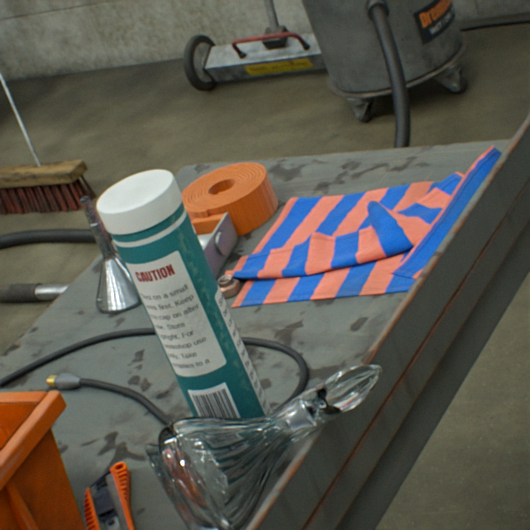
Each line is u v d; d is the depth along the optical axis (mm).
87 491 1126
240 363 1050
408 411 1138
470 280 1228
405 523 2182
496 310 1303
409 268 1262
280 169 1534
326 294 1276
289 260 1348
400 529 2174
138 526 1084
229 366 1043
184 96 4038
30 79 4650
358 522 1104
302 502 1014
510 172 1296
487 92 3371
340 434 1056
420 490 2235
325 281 1296
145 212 979
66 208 3628
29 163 4015
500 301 1310
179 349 1032
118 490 1112
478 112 3298
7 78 4708
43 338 1395
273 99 3792
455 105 3372
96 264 1494
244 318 1293
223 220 1398
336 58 3382
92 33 4426
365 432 1087
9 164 4063
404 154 1461
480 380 2424
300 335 1235
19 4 4500
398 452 1155
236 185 1448
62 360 1345
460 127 3264
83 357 1335
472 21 3770
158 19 4274
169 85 4155
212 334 1028
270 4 3801
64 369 1329
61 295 1461
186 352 1031
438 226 1287
